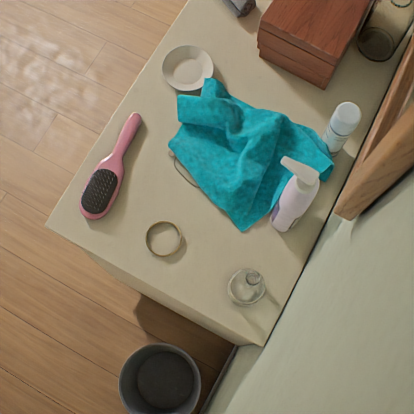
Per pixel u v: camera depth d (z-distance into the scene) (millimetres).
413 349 274
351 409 320
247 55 1132
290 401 508
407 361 273
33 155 1979
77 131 2007
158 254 1004
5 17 2148
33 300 1831
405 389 255
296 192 876
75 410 1731
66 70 2078
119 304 1832
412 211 425
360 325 406
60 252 1879
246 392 883
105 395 1747
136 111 1093
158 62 1125
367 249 528
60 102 2040
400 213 464
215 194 1020
